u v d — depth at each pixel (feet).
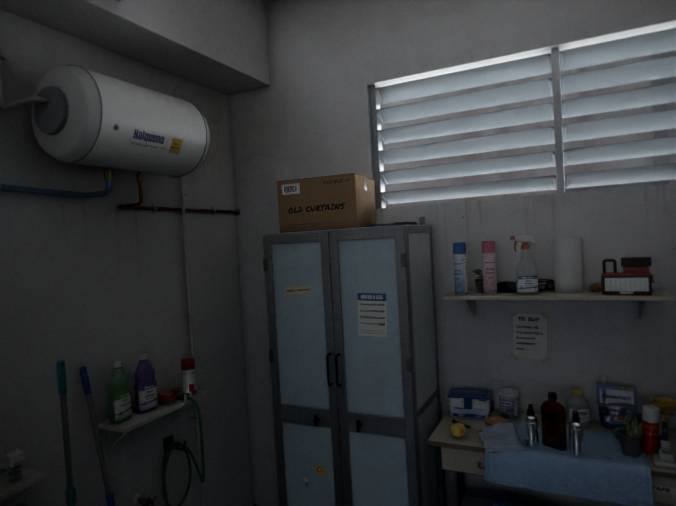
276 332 7.714
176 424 8.074
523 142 7.535
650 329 6.699
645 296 5.978
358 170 8.481
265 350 9.554
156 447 7.680
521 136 7.426
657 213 6.591
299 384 7.583
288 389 7.678
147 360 7.120
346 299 7.147
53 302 6.263
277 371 7.720
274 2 9.040
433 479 7.544
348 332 7.161
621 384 6.888
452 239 7.827
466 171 7.931
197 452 8.487
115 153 6.000
